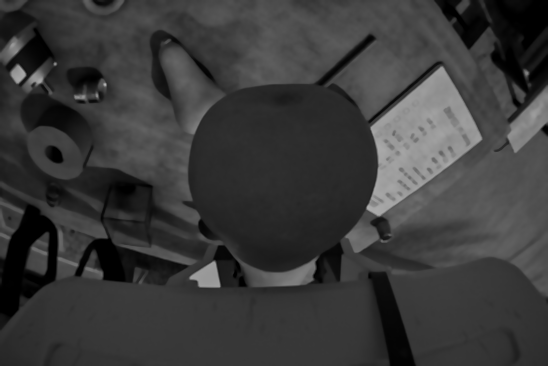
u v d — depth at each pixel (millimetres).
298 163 75
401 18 292
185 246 629
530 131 749
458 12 843
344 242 138
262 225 79
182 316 83
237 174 76
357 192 83
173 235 593
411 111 398
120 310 84
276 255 89
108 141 394
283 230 79
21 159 387
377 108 397
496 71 1132
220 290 97
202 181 83
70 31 257
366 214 591
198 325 80
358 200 85
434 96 378
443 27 296
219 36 303
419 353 61
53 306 81
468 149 469
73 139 327
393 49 326
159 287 99
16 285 326
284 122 78
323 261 131
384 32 308
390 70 350
